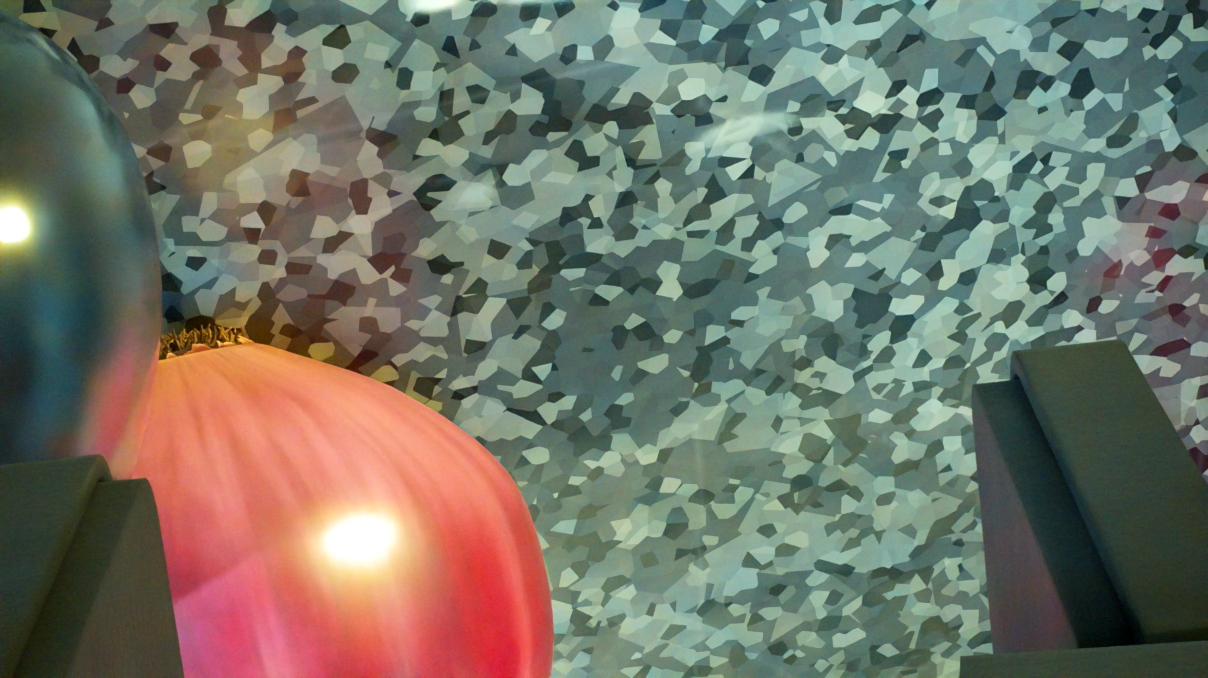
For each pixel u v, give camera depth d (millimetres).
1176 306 424
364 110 368
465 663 348
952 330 416
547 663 367
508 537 357
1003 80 391
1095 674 82
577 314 397
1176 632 118
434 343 394
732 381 411
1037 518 135
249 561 337
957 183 400
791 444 421
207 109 362
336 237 379
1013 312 417
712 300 401
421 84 368
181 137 364
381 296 386
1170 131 404
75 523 147
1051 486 138
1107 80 395
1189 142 406
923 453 429
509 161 379
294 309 384
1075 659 83
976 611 453
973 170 399
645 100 378
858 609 446
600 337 400
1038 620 135
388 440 353
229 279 379
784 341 409
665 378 408
